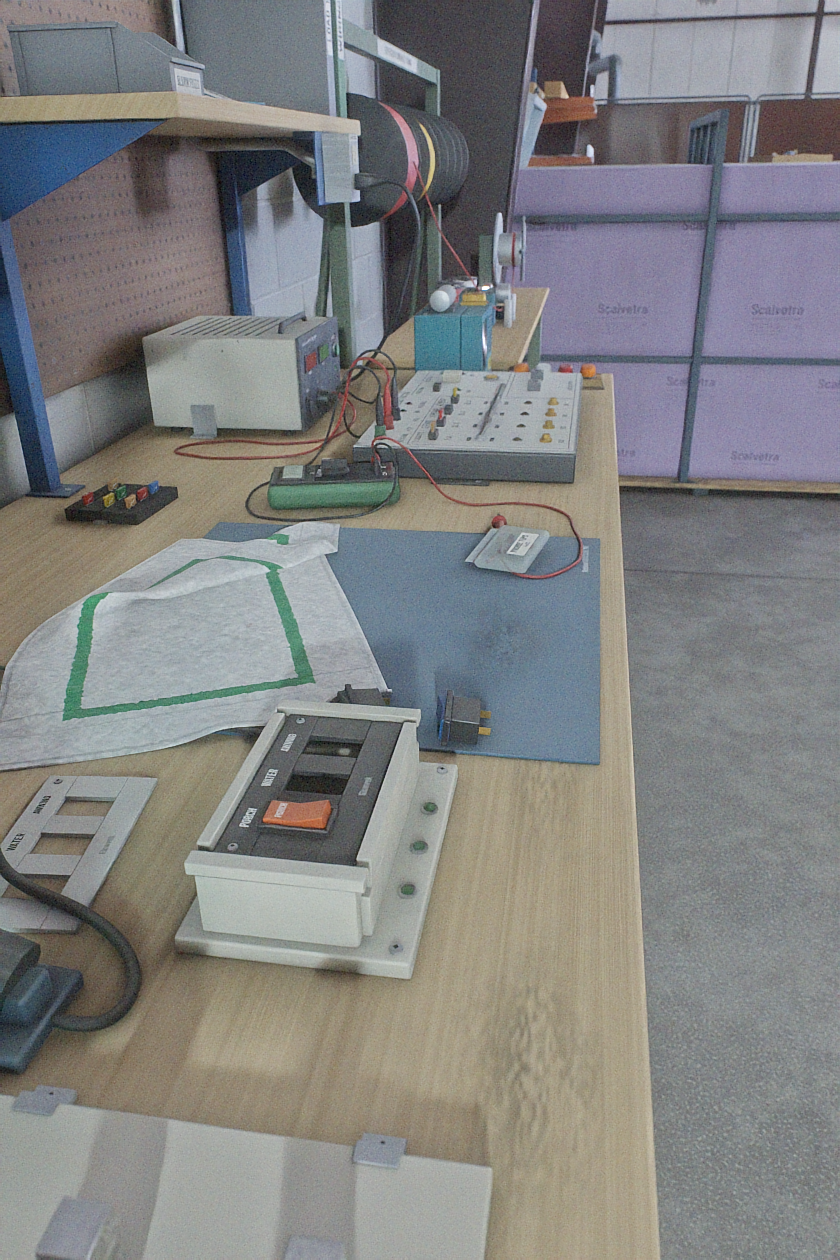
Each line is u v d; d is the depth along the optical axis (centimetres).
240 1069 46.0
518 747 70.3
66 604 95.5
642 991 50.0
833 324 370.2
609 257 371.8
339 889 49.6
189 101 105.3
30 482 127.2
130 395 160.6
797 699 250.3
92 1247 32.3
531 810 64.0
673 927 176.9
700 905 181.9
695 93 2256.8
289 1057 46.6
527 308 267.5
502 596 94.8
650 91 2270.8
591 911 55.3
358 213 202.5
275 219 227.5
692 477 409.3
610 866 58.8
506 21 311.8
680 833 201.4
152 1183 39.7
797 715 243.1
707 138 398.3
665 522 373.7
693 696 252.6
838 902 182.0
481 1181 39.5
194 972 51.6
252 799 56.3
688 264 368.3
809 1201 130.1
